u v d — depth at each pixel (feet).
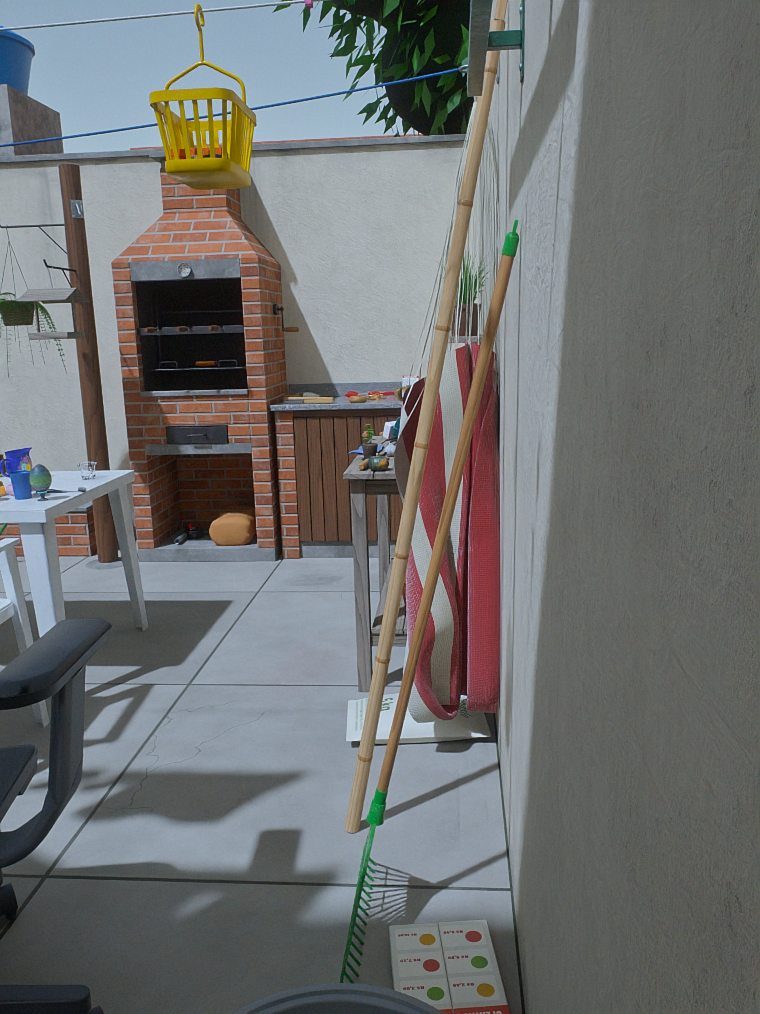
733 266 1.162
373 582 14.138
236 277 14.585
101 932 6.007
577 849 2.786
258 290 14.597
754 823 1.102
